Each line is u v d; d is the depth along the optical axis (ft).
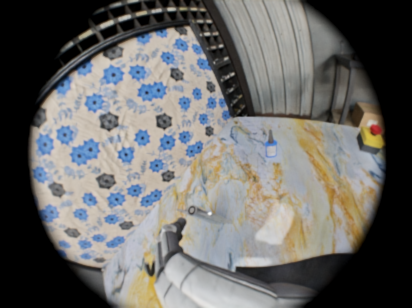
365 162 0.349
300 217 0.526
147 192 1.193
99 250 0.717
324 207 0.456
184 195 1.225
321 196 0.516
